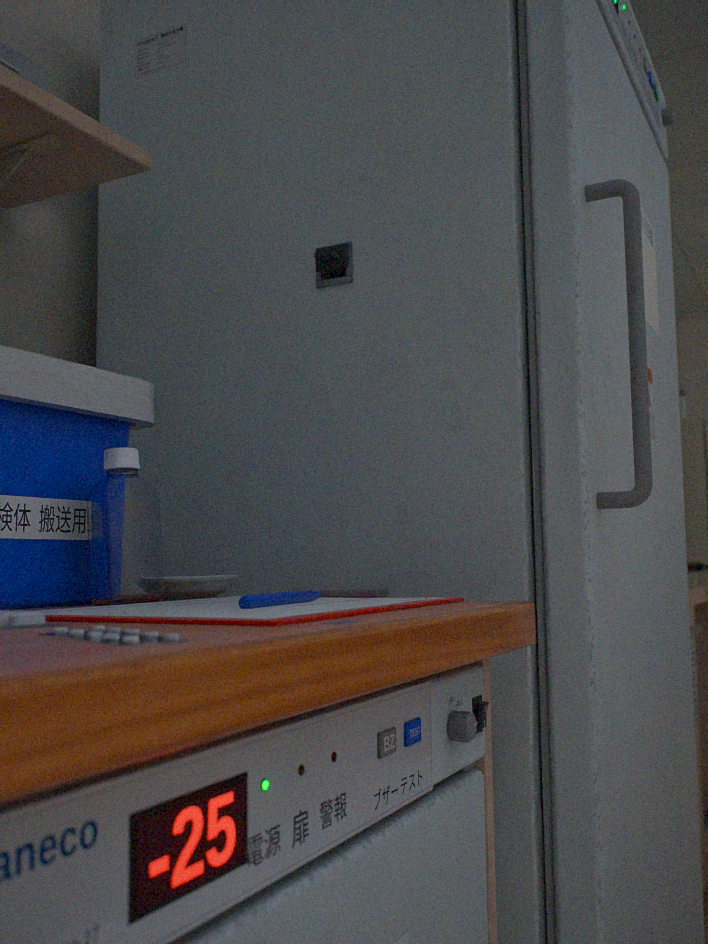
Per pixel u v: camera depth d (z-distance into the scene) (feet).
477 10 2.965
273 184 3.300
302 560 3.119
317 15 3.265
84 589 2.645
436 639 1.908
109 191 3.686
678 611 4.089
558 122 2.811
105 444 2.732
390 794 1.893
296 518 3.144
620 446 3.141
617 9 3.538
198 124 3.490
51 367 2.465
